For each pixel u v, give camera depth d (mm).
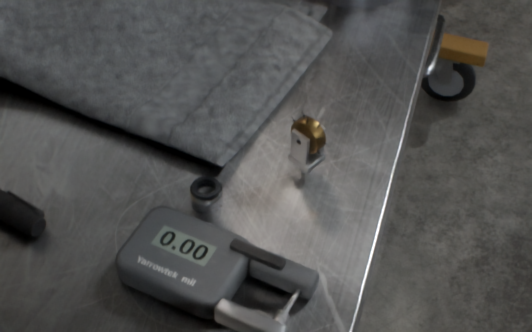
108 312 625
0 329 615
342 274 649
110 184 688
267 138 719
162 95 722
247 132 714
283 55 758
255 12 784
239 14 782
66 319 621
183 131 697
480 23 2140
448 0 2185
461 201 1822
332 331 622
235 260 625
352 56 777
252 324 601
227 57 750
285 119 731
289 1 800
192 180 693
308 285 619
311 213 678
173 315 625
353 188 693
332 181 696
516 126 1947
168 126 699
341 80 759
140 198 681
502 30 2130
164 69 740
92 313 624
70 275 641
